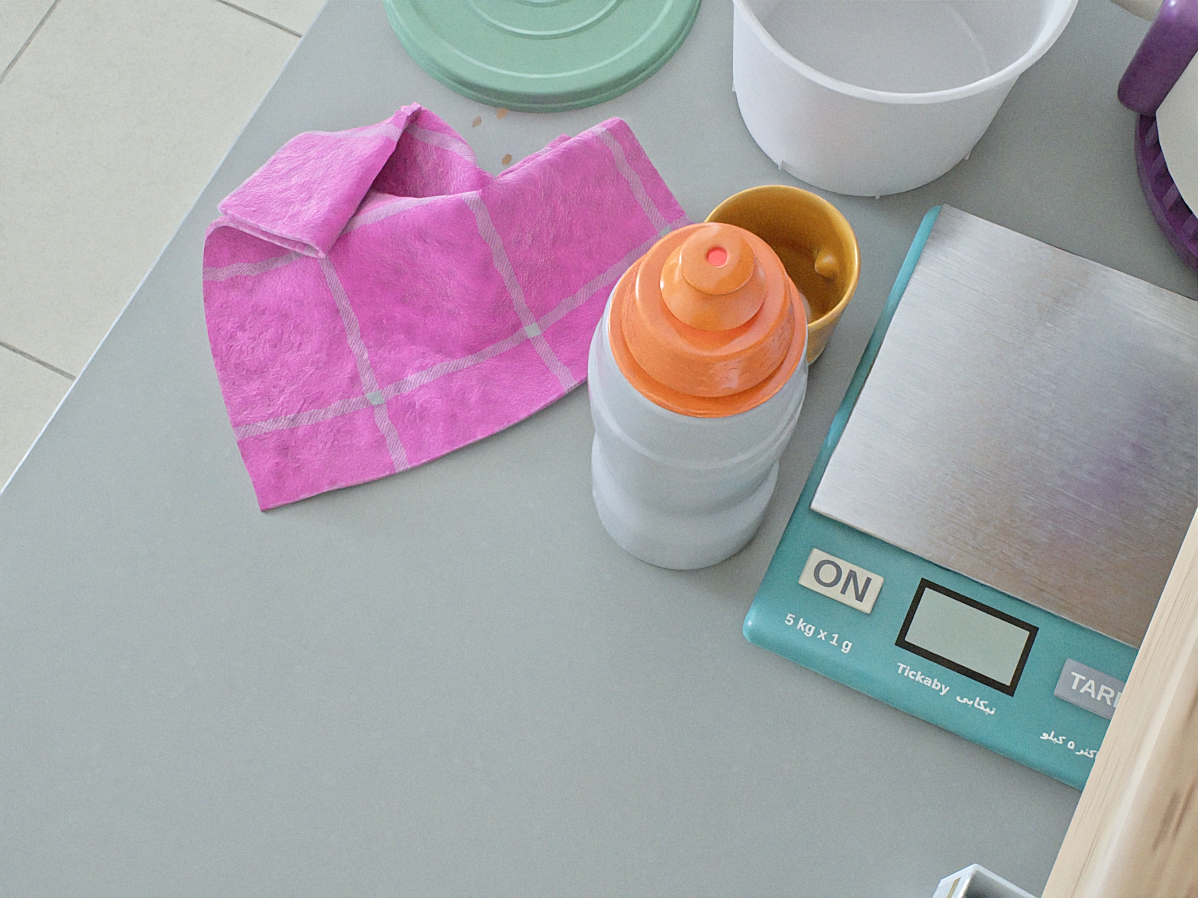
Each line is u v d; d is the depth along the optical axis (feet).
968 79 2.478
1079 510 2.170
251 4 6.016
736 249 1.610
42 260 5.672
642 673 2.189
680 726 2.165
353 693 2.181
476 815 2.128
